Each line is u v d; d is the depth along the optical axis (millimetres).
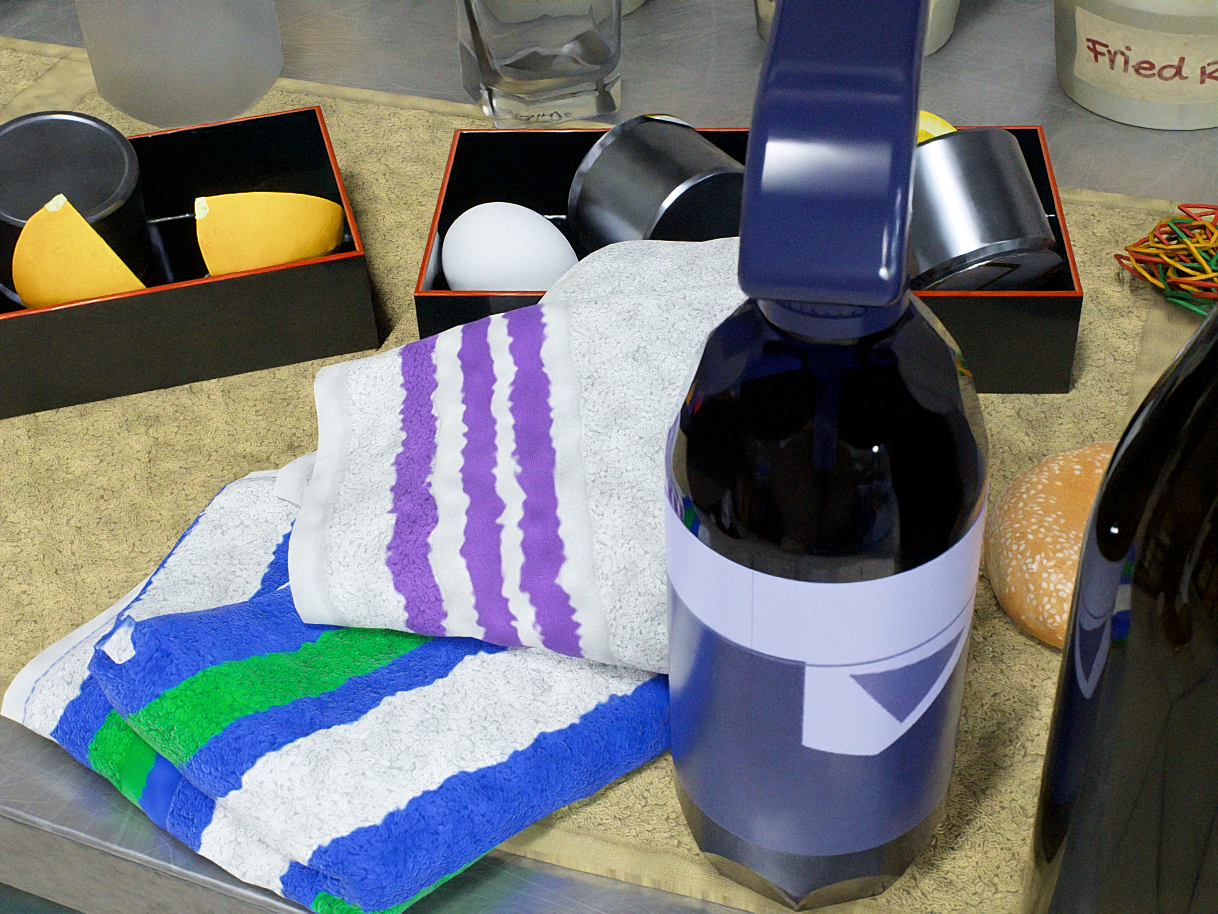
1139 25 739
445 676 492
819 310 363
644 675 509
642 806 496
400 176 760
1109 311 665
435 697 485
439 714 480
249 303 639
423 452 517
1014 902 467
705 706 426
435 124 793
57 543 590
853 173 320
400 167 766
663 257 581
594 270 579
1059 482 552
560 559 487
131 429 635
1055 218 642
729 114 797
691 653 420
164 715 478
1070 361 619
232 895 487
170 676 480
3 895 741
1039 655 534
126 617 486
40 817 508
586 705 496
